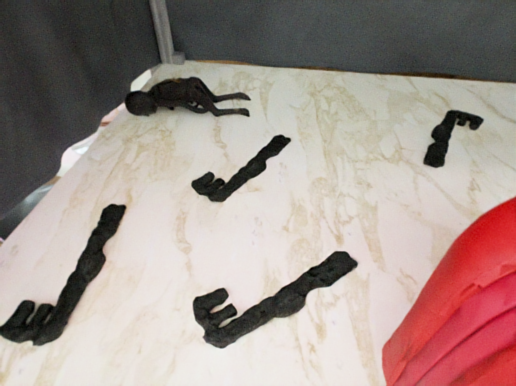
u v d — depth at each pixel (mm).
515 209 110
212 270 290
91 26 412
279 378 228
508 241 106
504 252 106
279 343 245
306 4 518
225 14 553
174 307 266
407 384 167
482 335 108
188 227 325
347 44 547
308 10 525
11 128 321
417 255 300
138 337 249
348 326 254
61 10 368
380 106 489
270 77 559
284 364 235
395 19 508
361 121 460
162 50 581
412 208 342
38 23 336
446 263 127
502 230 109
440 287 128
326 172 383
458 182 370
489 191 359
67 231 323
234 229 323
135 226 327
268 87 534
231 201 351
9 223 1179
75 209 344
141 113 455
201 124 457
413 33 525
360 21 517
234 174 368
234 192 360
